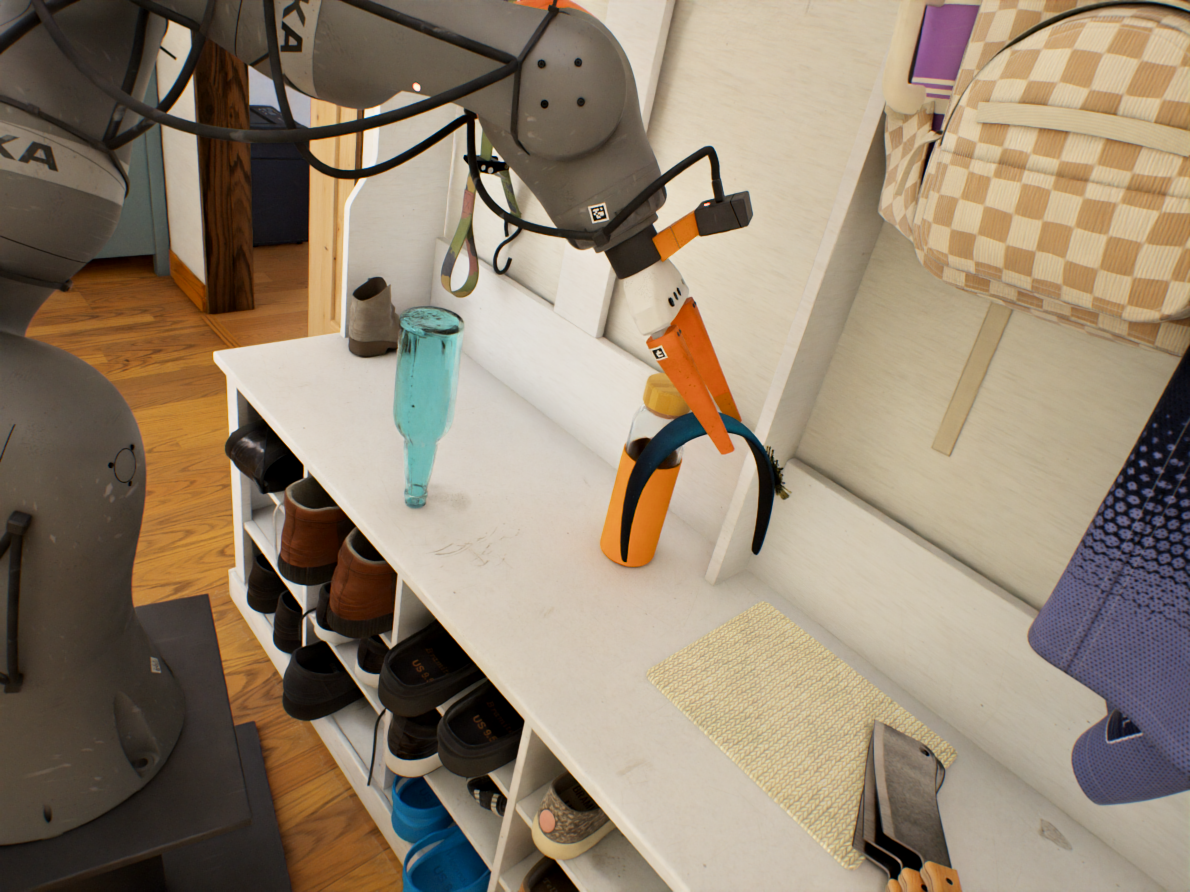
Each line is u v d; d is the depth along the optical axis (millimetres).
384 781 1121
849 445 881
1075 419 706
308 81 620
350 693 1225
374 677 1084
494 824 969
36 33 595
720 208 646
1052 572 749
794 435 894
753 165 893
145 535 1562
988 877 688
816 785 733
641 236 677
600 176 634
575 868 797
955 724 828
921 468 824
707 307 986
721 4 877
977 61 558
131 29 640
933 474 816
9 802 700
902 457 837
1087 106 455
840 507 874
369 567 940
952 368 777
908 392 816
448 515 977
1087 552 543
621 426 1109
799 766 748
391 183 1243
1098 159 456
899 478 845
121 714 757
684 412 858
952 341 771
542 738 741
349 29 581
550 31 567
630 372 1072
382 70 591
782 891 643
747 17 857
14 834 708
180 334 2268
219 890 1023
